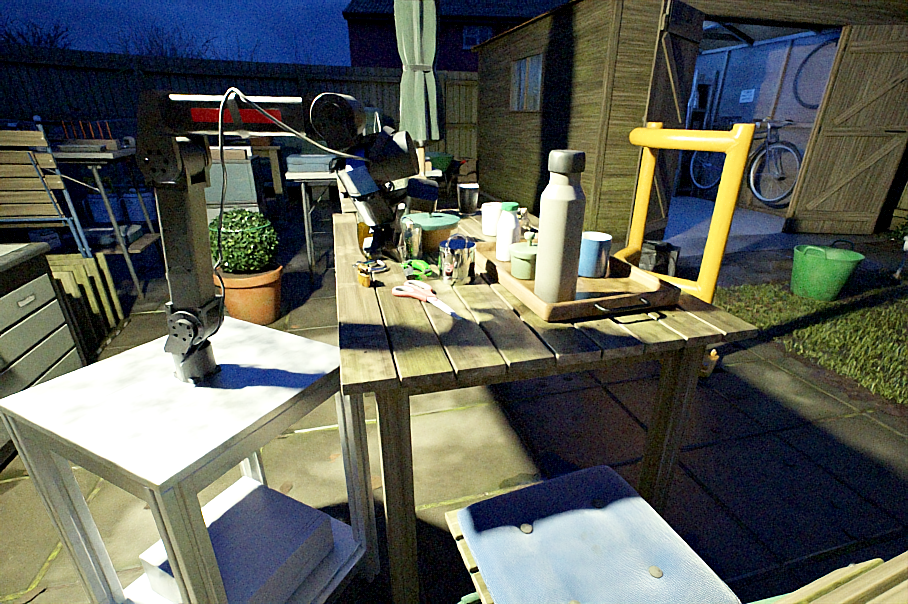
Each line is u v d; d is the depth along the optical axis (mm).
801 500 1402
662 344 751
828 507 1379
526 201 5480
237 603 822
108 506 1331
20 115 5746
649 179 2503
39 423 669
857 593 371
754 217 5617
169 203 658
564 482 764
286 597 925
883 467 1545
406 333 758
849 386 2016
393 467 762
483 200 6362
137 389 754
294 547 930
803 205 4699
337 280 993
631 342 742
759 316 2737
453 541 1242
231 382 780
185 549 615
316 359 859
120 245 2682
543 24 4609
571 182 779
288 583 922
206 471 624
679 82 3664
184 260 692
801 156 5416
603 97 3711
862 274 3510
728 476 1490
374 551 1089
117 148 2679
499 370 675
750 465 1540
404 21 2132
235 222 2252
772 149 5328
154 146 612
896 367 2183
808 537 1277
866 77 4219
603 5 3609
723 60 6341
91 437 642
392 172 633
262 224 2329
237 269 2325
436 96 2320
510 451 1585
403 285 972
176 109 608
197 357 764
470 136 7452
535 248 980
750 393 1950
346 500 1366
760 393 1952
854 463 1559
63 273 2037
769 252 4107
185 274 701
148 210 4334
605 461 1548
